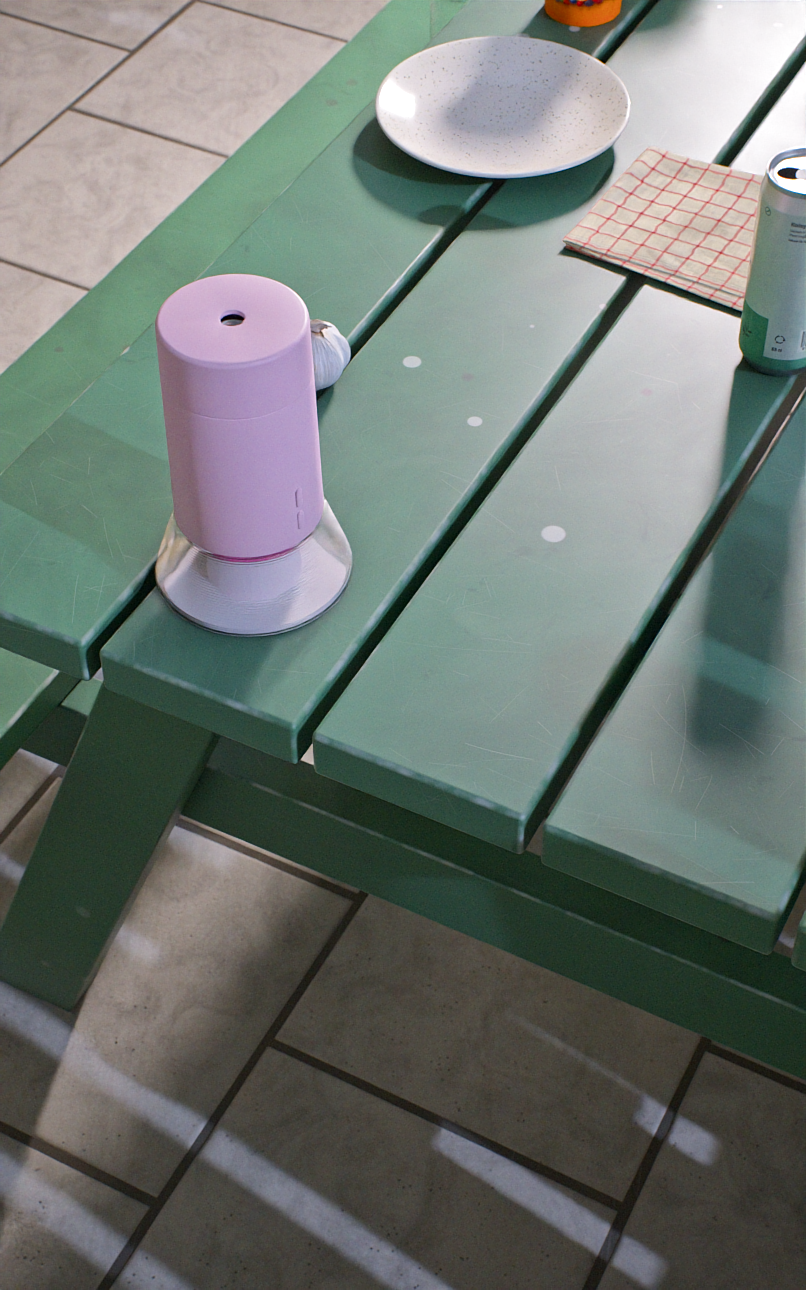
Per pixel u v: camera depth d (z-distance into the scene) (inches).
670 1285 65.88
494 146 61.00
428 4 90.71
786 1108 70.35
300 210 59.29
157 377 53.79
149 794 60.71
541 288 56.50
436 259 58.64
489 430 52.16
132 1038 72.48
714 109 62.93
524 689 45.66
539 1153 69.17
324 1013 73.13
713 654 46.40
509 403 52.93
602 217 58.52
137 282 76.16
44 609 47.60
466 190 59.97
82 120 115.83
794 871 42.00
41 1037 72.56
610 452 51.50
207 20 123.69
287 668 46.18
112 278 76.34
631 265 56.99
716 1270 66.24
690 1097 70.64
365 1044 72.21
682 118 62.60
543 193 59.82
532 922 58.14
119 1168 68.93
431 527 49.54
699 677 45.89
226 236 78.26
